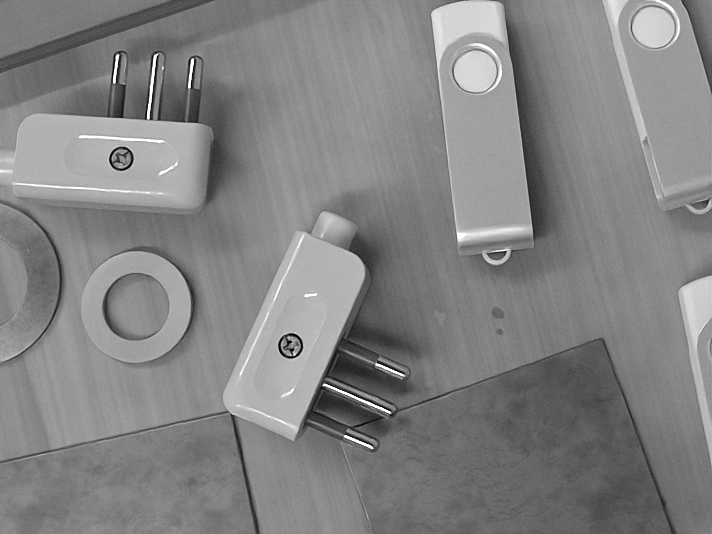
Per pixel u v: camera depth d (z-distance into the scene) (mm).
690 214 387
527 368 380
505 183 374
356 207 385
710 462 380
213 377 380
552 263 385
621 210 386
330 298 364
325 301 364
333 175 386
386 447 377
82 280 382
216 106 387
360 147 387
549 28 391
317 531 376
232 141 386
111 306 381
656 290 384
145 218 384
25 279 382
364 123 388
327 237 370
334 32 390
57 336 380
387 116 388
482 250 376
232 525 374
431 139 387
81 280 382
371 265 384
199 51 389
